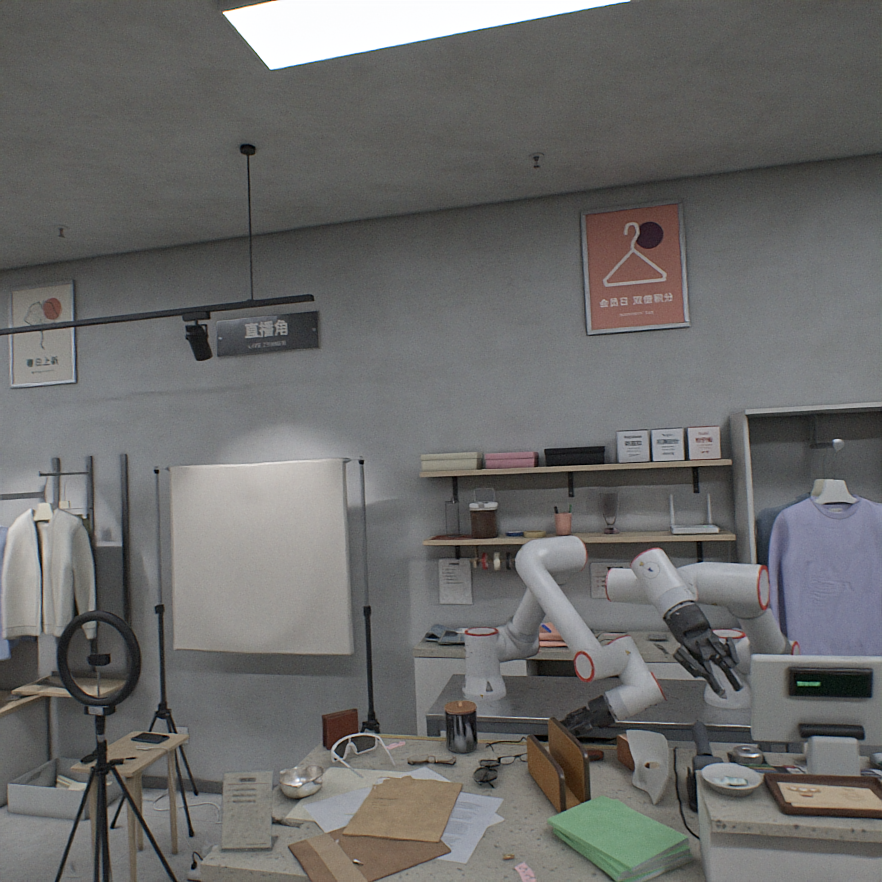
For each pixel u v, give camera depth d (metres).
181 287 3.762
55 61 2.073
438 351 3.408
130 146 2.629
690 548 3.105
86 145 2.604
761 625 1.847
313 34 1.946
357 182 3.057
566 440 3.249
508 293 3.334
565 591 3.230
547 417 3.273
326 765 1.835
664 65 2.240
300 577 3.212
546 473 3.266
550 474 3.262
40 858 3.041
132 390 3.817
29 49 2.008
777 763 1.724
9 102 2.282
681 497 3.120
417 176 3.021
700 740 1.611
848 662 1.394
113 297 3.864
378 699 3.431
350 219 3.502
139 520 3.783
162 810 3.450
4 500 4.003
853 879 1.137
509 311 3.330
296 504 3.232
